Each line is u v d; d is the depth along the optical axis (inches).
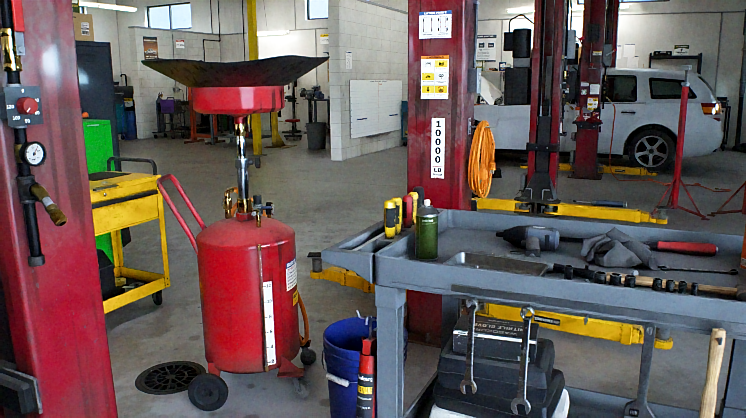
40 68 42.99
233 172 327.13
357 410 62.56
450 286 55.23
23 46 39.12
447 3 98.13
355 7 369.24
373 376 61.98
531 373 63.43
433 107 102.88
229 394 92.31
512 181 290.53
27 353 44.47
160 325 119.07
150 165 359.57
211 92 80.42
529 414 63.66
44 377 45.38
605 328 106.67
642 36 447.74
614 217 200.64
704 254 65.12
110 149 131.38
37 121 40.93
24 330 44.00
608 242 63.59
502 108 342.38
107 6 576.91
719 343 43.47
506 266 59.58
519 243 68.59
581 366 100.43
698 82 300.29
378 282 58.61
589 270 58.03
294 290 91.94
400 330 60.98
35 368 44.68
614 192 259.97
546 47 215.02
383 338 60.18
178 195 260.33
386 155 398.06
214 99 80.52
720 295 52.92
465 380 54.82
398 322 60.85
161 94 538.40
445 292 55.43
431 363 102.44
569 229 72.82
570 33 205.02
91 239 48.62
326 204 238.39
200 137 495.37
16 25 38.31
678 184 211.39
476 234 75.67
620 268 61.23
